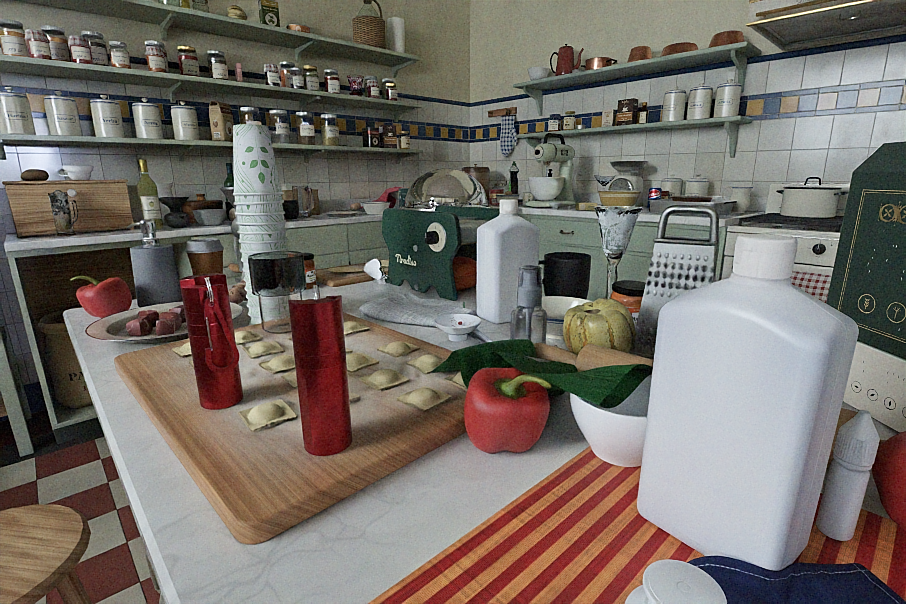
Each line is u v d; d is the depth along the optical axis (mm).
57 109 1889
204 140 2468
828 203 1953
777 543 266
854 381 503
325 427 386
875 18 1778
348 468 377
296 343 371
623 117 2698
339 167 3035
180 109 2188
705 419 287
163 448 441
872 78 1976
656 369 310
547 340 731
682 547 316
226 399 475
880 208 469
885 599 271
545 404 408
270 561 310
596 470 402
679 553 311
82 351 695
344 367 389
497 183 3419
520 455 428
